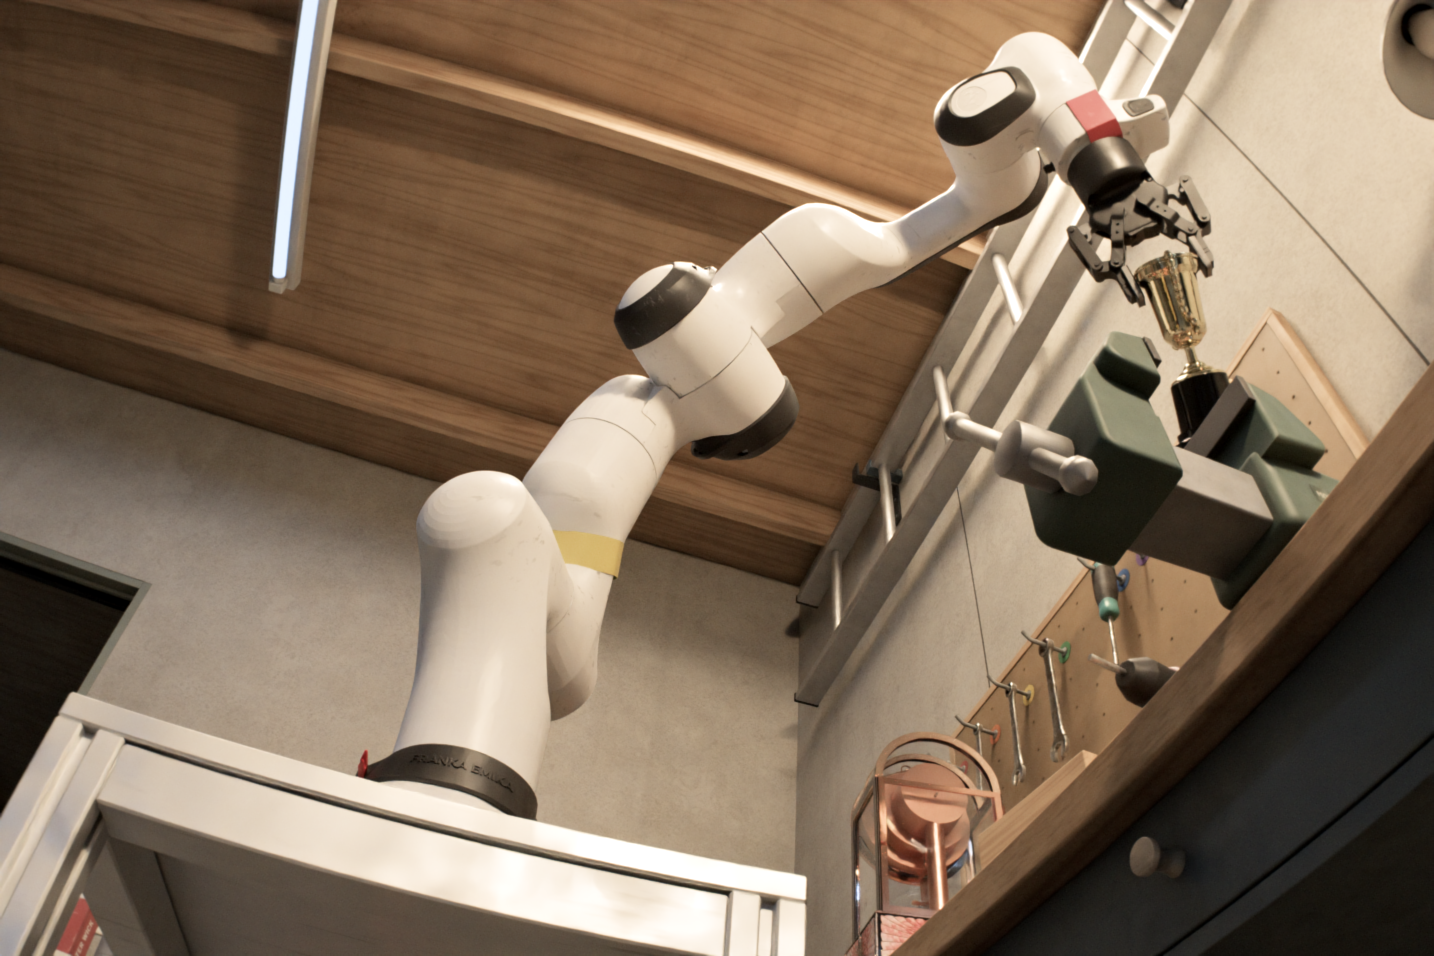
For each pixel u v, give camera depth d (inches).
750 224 93.99
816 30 81.86
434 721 28.14
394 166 92.84
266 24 82.14
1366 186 41.09
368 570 104.40
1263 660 18.65
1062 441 19.67
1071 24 78.90
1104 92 73.41
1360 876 16.43
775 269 41.17
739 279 41.53
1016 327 71.28
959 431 23.53
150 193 95.92
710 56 84.16
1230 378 47.79
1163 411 55.11
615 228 95.41
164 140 92.08
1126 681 30.95
